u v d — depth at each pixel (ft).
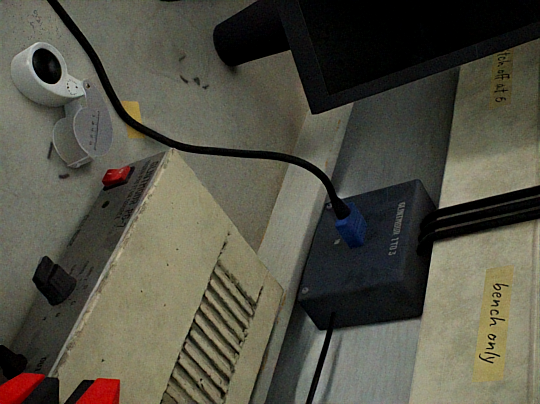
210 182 2.146
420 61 1.882
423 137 2.428
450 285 1.763
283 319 2.011
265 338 1.824
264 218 2.335
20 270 1.549
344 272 1.954
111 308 1.434
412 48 1.883
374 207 2.076
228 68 2.346
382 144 2.531
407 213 1.980
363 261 1.942
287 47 2.223
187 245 1.657
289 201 2.361
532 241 1.718
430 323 1.715
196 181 1.732
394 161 2.424
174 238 1.626
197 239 1.690
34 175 1.631
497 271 1.710
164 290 1.566
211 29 2.314
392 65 1.921
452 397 1.543
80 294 1.439
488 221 1.802
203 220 1.722
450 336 1.657
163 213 1.614
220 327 1.692
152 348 1.501
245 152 1.914
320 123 2.599
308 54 2.023
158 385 1.493
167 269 1.587
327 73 2.015
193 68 2.194
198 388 1.608
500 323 1.604
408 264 1.874
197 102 2.175
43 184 1.646
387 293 1.863
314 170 1.893
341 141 2.519
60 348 1.340
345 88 2.001
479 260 1.767
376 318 1.942
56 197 1.668
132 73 1.967
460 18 1.806
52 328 1.407
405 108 2.608
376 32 1.918
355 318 1.966
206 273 1.691
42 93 1.635
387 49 1.916
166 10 2.146
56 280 1.437
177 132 2.070
